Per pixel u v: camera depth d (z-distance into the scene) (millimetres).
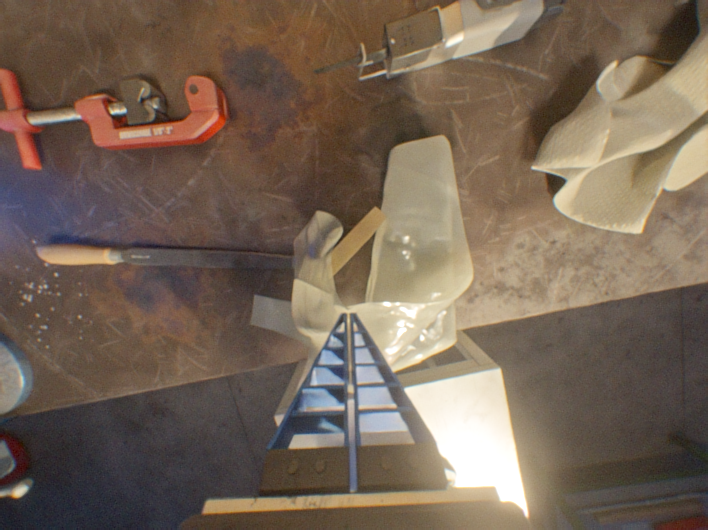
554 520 1204
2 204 330
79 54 297
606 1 268
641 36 272
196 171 314
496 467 415
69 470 1487
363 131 298
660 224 303
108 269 340
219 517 73
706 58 221
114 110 285
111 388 370
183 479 1465
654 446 1313
